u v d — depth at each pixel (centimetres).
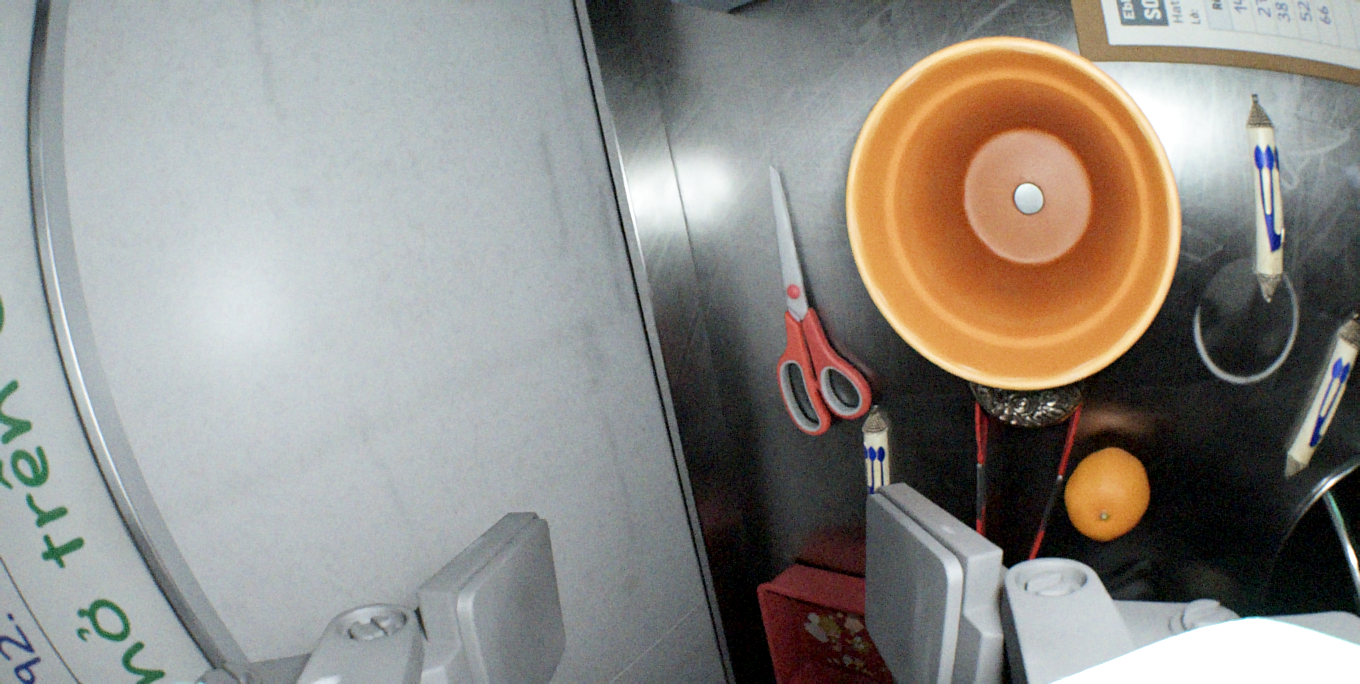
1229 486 20.1
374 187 33.4
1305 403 15.3
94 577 16.8
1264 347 17.3
